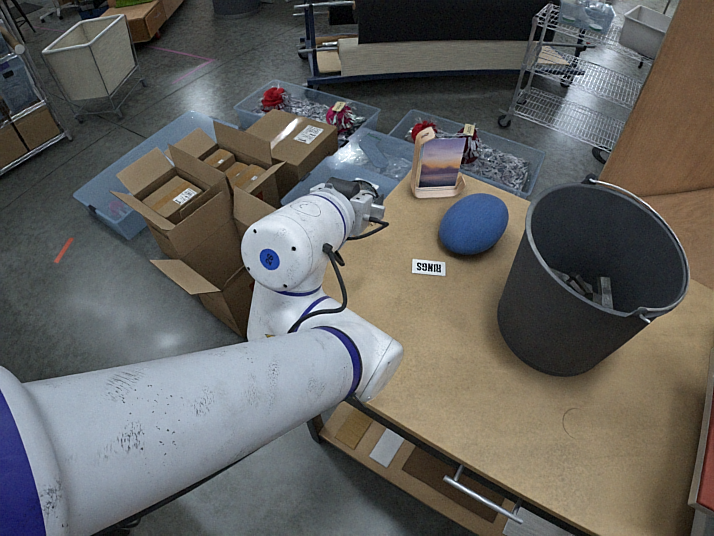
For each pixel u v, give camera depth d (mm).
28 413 159
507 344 800
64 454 173
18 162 2637
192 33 3953
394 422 725
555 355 695
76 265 2017
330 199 614
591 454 661
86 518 178
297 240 497
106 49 2583
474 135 2221
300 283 528
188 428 247
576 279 779
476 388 748
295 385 363
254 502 1353
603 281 780
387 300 871
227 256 1807
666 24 1968
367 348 521
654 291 663
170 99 3057
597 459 655
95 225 2199
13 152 2459
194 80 3250
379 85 3115
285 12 4239
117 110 2832
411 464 1291
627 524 580
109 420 204
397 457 1308
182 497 1352
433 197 1064
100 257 2050
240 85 3151
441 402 733
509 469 655
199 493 1364
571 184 705
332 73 3248
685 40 1549
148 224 1875
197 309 1853
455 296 876
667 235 637
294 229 502
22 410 158
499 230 909
